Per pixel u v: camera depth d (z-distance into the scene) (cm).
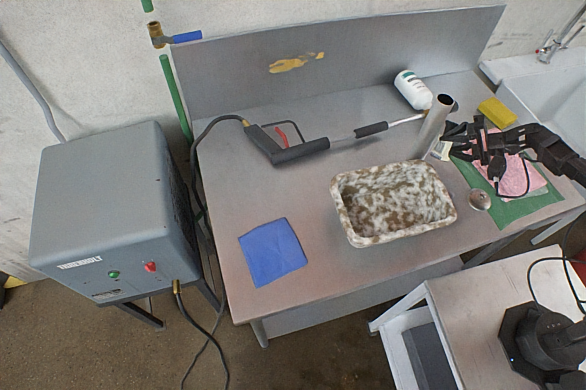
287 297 68.3
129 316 145.6
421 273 136.0
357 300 130.2
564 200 81.2
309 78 94.1
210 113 94.4
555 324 69.2
